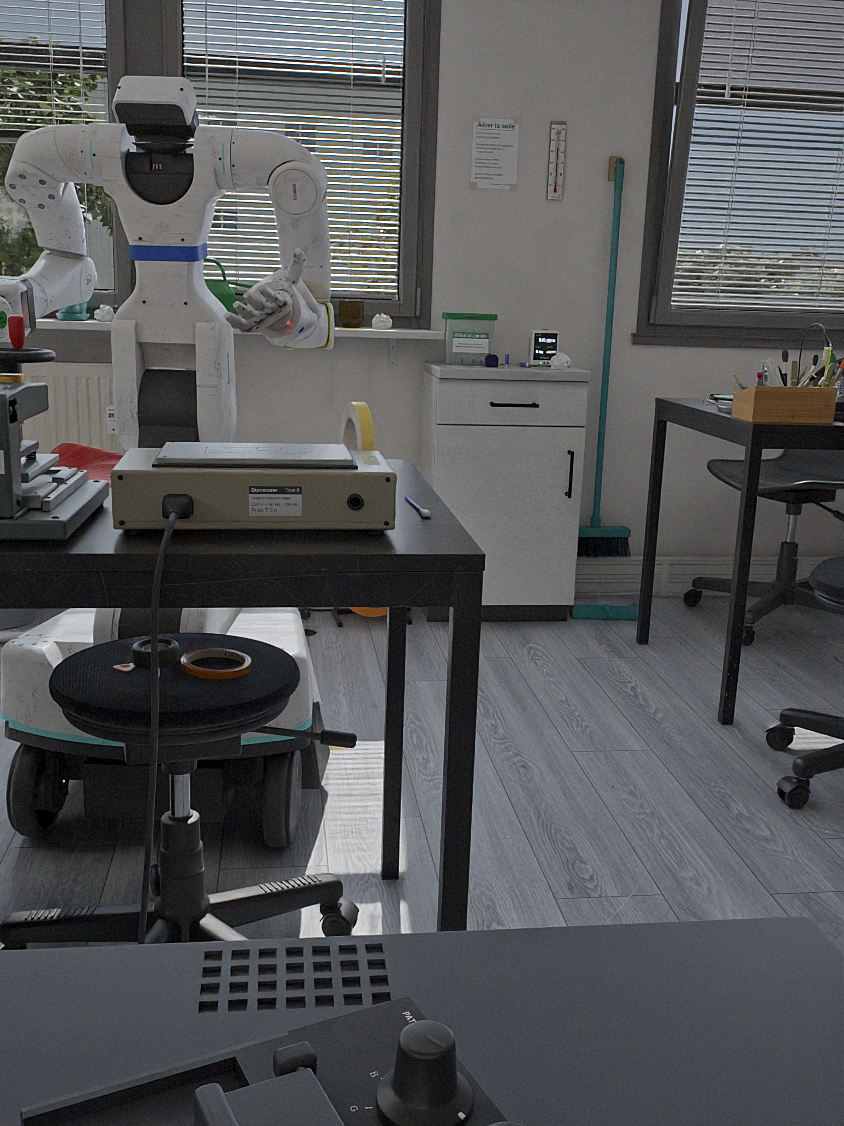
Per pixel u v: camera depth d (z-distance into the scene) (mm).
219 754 1442
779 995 411
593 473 3747
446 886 1212
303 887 1677
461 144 3436
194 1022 385
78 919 1565
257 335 3497
